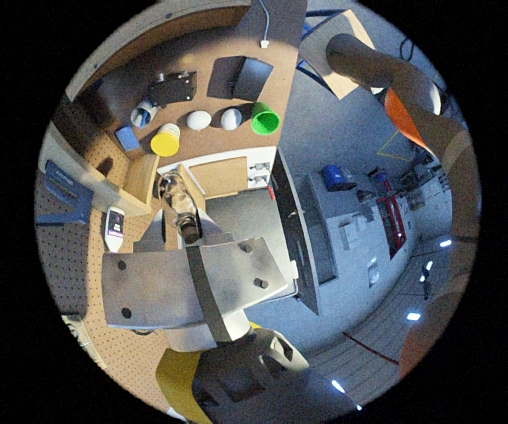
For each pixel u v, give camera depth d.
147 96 0.189
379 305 1.619
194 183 0.657
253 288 0.072
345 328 1.417
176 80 0.160
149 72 0.128
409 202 3.587
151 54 0.082
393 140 1.521
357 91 0.800
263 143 0.528
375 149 1.874
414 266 1.821
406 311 0.743
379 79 0.142
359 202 2.521
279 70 0.233
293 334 1.458
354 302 1.642
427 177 2.050
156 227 0.086
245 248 0.089
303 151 1.873
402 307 0.946
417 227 3.035
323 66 0.280
